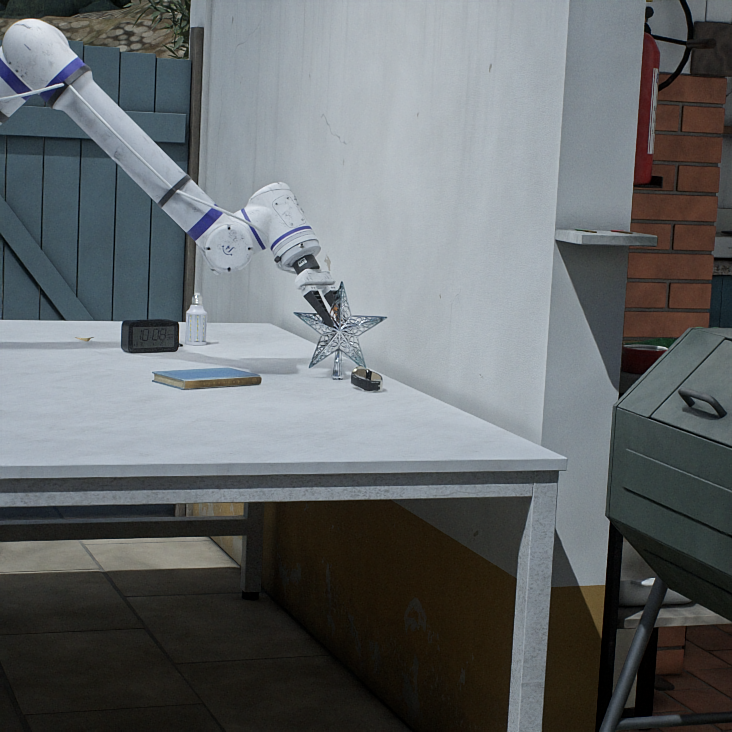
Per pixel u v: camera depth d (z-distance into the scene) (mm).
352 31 4290
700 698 4209
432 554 3787
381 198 4093
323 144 4500
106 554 5290
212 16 5558
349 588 4300
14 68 3669
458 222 3655
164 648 4399
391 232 4030
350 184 4301
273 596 4910
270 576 4938
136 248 5636
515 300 3386
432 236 3792
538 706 3118
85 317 5591
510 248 3408
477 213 3561
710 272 4249
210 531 4809
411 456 2997
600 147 3230
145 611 4709
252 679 4185
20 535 4647
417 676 3869
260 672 4240
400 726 3905
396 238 3999
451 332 3689
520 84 3367
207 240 3706
